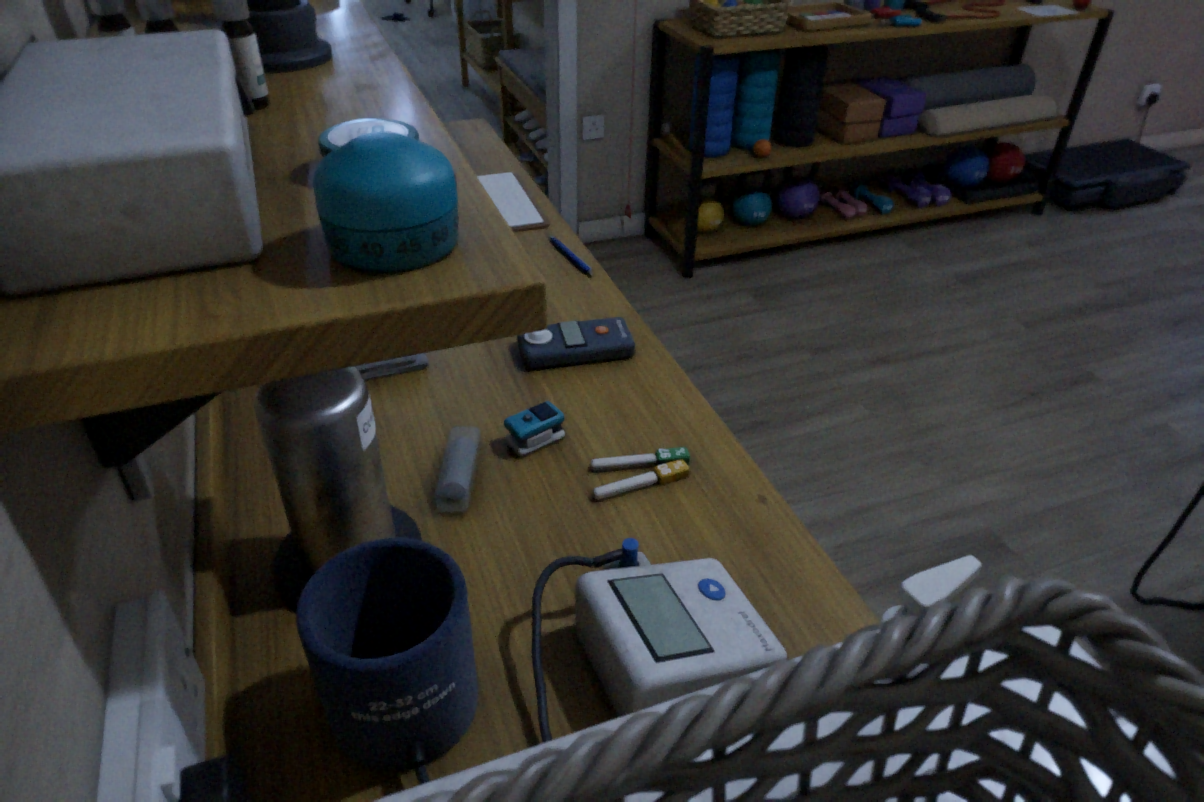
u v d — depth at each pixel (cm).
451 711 60.1
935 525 206.6
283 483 66.8
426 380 99.8
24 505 37.1
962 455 227.8
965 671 21.5
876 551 199.4
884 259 318.2
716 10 259.5
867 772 27.2
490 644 70.1
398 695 55.5
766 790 19.8
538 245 128.2
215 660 61.7
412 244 38.1
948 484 218.5
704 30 270.5
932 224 343.2
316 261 39.7
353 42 70.5
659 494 84.8
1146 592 190.5
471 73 501.1
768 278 305.2
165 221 36.8
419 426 92.9
